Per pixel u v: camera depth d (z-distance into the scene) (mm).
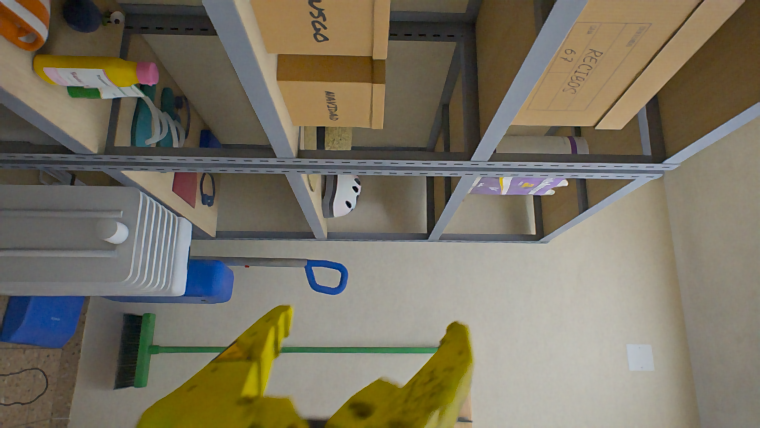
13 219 1235
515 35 948
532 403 1980
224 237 2061
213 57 1502
